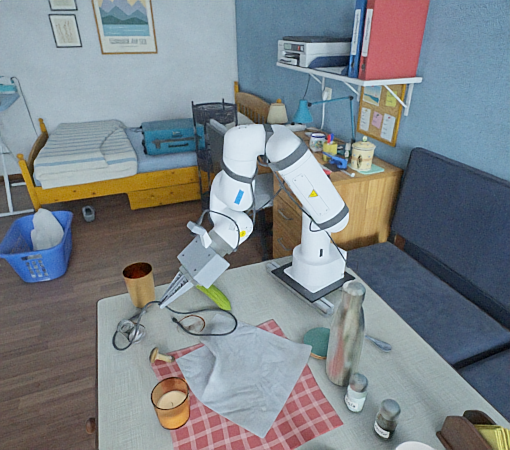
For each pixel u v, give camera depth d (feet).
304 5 8.418
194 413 2.424
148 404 2.484
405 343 2.948
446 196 5.153
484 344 4.272
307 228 3.203
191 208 10.524
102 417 2.403
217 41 12.827
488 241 4.633
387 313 3.251
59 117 12.125
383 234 6.959
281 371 2.708
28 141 12.117
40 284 7.492
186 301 3.397
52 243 8.369
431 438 2.276
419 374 2.689
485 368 3.942
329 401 2.500
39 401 5.181
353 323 2.287
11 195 11.346
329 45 6.760
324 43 6.712
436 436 2.287
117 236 9.161
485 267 4.706
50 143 10.009
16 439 4.710
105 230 9.426
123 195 11.324
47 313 6.745
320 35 8.045
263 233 8.518
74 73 11.707
